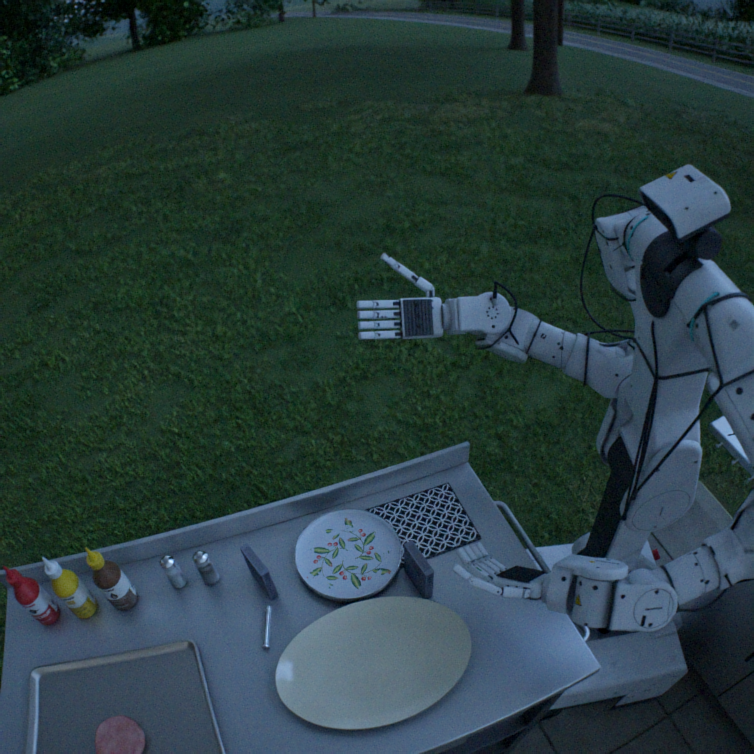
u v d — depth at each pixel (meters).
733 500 2.092
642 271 0.787
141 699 0.812
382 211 4.635
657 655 1.284
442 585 1.010
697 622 1.429
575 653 0.868
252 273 3.878
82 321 3.507
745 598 1.213
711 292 0.633
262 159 6.083
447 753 1.076
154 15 38.914
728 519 2.027
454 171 5.366
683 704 1.448
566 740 1.425
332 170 5.527
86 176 6.590
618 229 0.887
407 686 0.845
